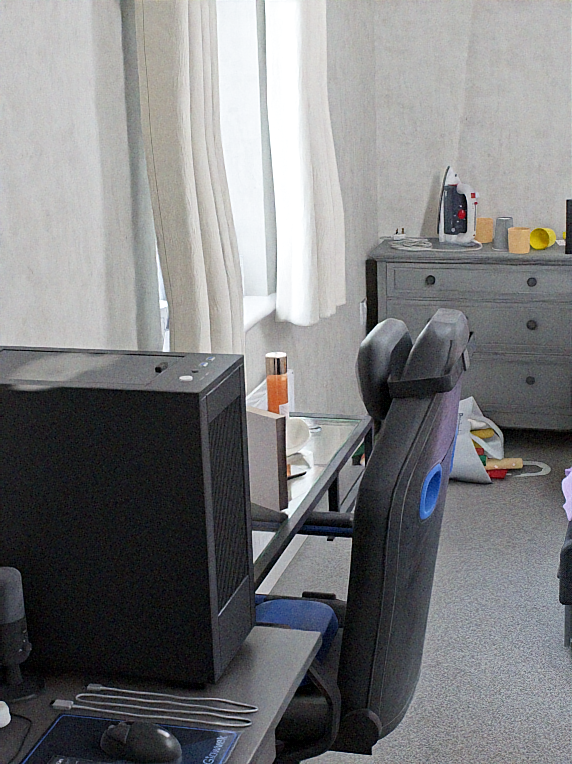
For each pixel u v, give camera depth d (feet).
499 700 11.256
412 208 17.611
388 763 10.405
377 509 7.513
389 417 7.654
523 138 16.999
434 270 16.657
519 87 16.843
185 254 9.544
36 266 8.363
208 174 9.724
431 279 16.602
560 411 16.735
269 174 13.019
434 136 17.284
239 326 10.217
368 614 7.820
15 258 8.093
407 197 17.589
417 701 11.289
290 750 8.079
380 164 17.565
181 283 9.642
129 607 6.555
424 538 8.009
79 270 8.969
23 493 6.537
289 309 12.851
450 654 12.058
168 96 9.340
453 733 10.787
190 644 6.521
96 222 9.198
